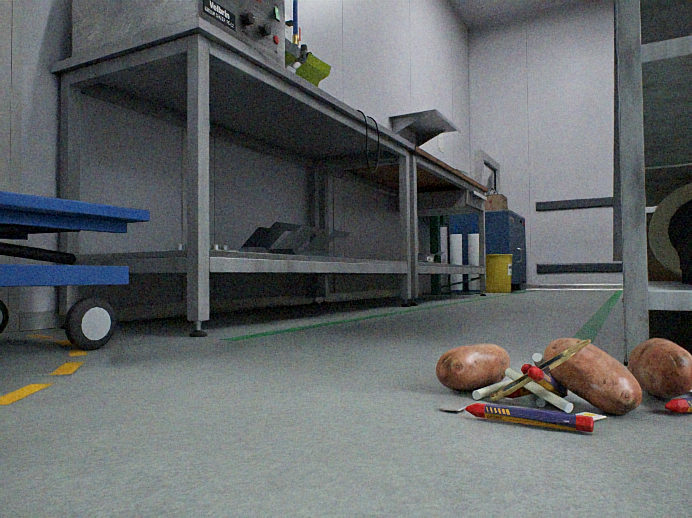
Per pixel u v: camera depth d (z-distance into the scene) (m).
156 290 1.960
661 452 0.438
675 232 1.823
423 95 4.572
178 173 2.069
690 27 1.603
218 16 1.438
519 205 5.590
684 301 0.826
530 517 0.323
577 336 1.266
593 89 5.279
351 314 2.090
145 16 1.452
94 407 0.609
